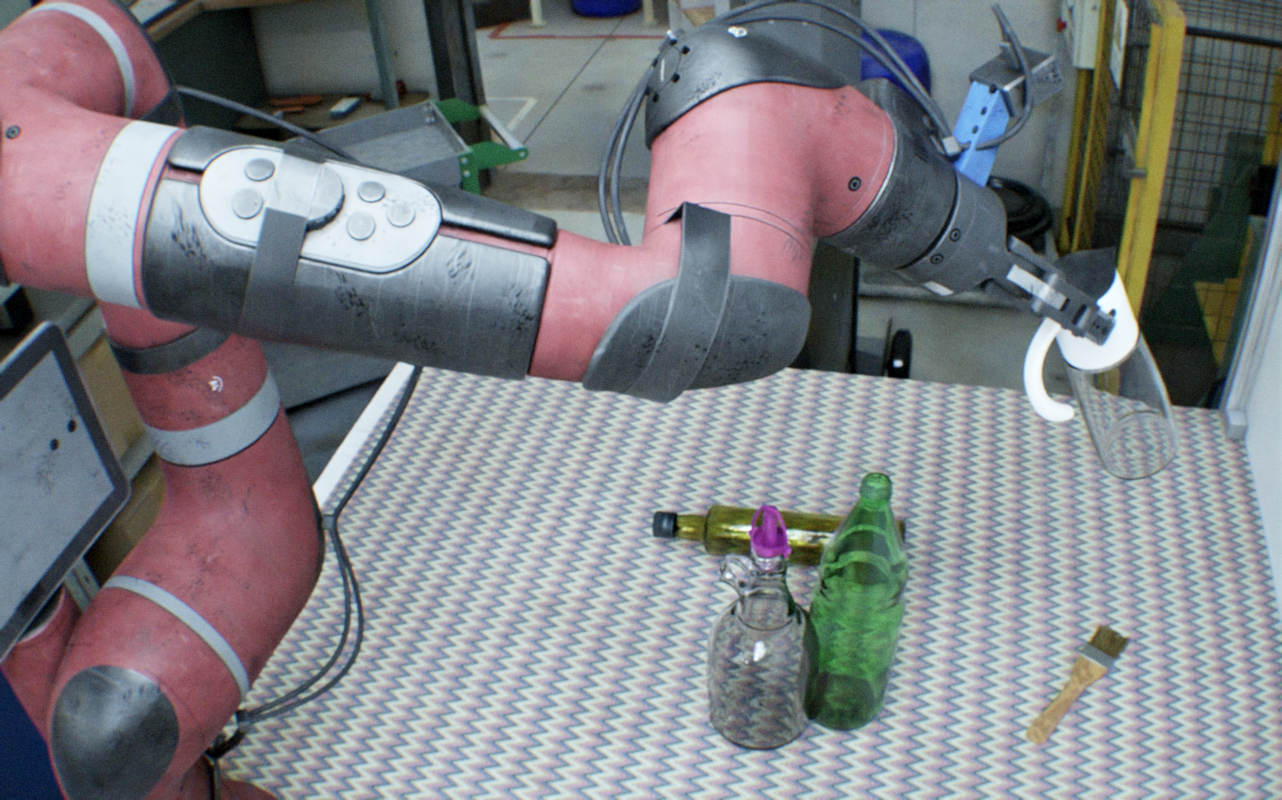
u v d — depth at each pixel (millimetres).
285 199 437
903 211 592
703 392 1447
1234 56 2738
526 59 4794
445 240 459
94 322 1739
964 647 1078
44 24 505
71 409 678
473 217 467
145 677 652
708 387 521
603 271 475
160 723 653
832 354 1923
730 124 523
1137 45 1784
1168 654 1036
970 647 1077
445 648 1127
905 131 596
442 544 1253
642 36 4919
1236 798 882
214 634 698
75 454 686
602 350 479
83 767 639
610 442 1379
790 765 985
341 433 2619
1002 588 1136
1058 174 3124
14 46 478
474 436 1407
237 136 467
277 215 436
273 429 759
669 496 1293
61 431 670
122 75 550
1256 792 882
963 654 1071
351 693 1082
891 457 1318
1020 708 1009
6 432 618
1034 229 2857
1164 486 1234
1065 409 748
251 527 752
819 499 1270
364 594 1195
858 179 571
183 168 444
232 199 442
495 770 1001
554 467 1348
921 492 1266
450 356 481
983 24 2906
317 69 3509
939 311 2988
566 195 3674
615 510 1280
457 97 3455
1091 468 1272
